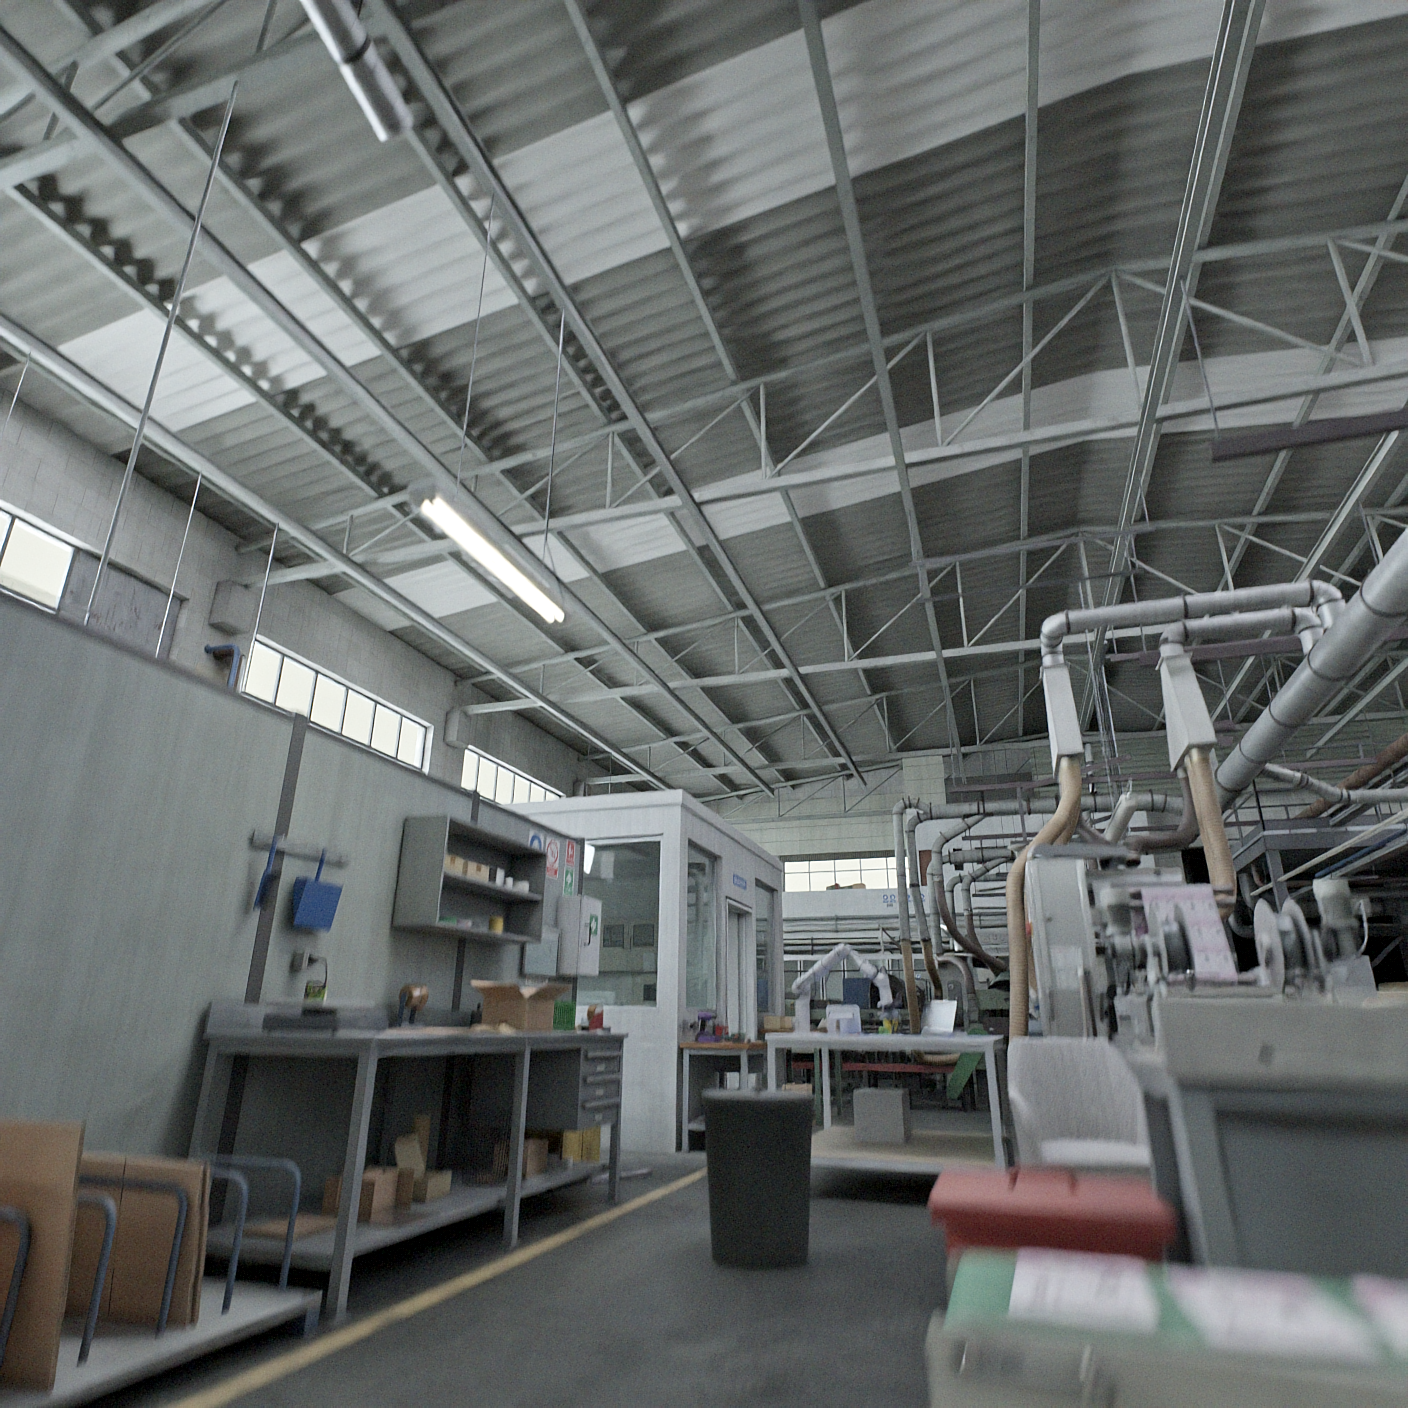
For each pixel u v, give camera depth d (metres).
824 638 12.852
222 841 3.525
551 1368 2.453
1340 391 7.957
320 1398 2.239
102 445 7.790
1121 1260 1.504
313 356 5.601
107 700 3.123
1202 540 10.539
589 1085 4.648
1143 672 14.483
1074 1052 3.598
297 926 3.853
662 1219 4.353
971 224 6.542
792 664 10.549
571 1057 4.605
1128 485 7.010
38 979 2.803
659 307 6.927
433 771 11.881
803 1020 5.819
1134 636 9.710
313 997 3.527
